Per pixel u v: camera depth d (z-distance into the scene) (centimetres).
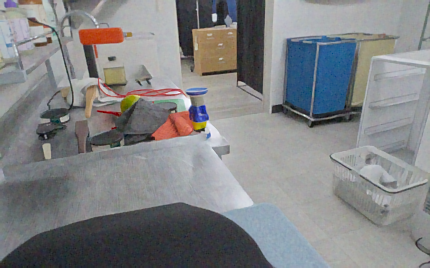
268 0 309.9
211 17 577.4
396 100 222.5
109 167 58.3
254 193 203.4
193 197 48.0
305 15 318.2
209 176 53.8
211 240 33.1
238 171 231.3
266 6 315.4
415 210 180.8
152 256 31.2
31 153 74.1
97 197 49.0
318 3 317.9
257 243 33.5
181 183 52.0
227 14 590.5
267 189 207.3
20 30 75.1
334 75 284.6
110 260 30.7
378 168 182.8
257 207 39.5
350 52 280.5
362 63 290.9
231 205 45.7
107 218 41.5
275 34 315.2
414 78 221.7
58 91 130.5
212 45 538.8
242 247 32.4
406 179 198.8
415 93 228.7
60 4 183.9
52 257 31.3
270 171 229.5
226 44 546.7
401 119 233.8
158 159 60.6
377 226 169.3
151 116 81.7
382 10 348.1
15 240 40.4
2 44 62.3
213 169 56.1
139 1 260.8
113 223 38.7
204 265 30.3
